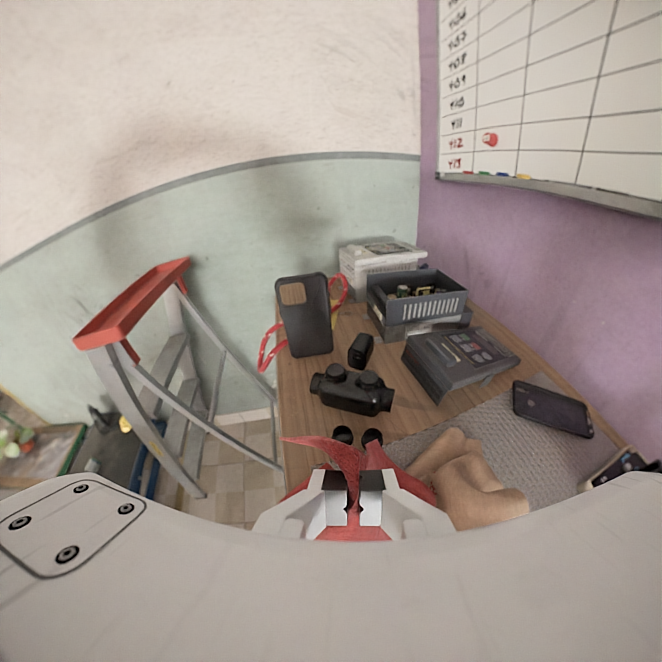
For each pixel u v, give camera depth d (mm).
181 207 507
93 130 285
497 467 205
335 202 613
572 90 130
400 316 375
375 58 354
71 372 685
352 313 503
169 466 552
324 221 643
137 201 450
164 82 286
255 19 244
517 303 392
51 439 742
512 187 290
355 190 601
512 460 207
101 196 397
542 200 267
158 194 462
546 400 256
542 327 337
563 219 241
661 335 129
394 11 264
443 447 215
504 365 303
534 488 171
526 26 124
